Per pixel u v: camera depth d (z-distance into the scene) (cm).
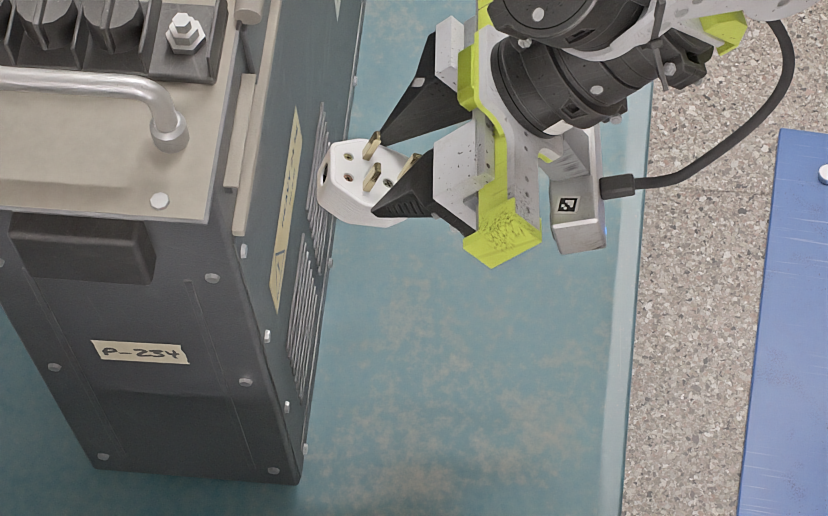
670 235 182.3
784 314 176.7
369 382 119.3
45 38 82.0
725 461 171.8
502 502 115.3
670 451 172.4
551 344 119.9
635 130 126.7
